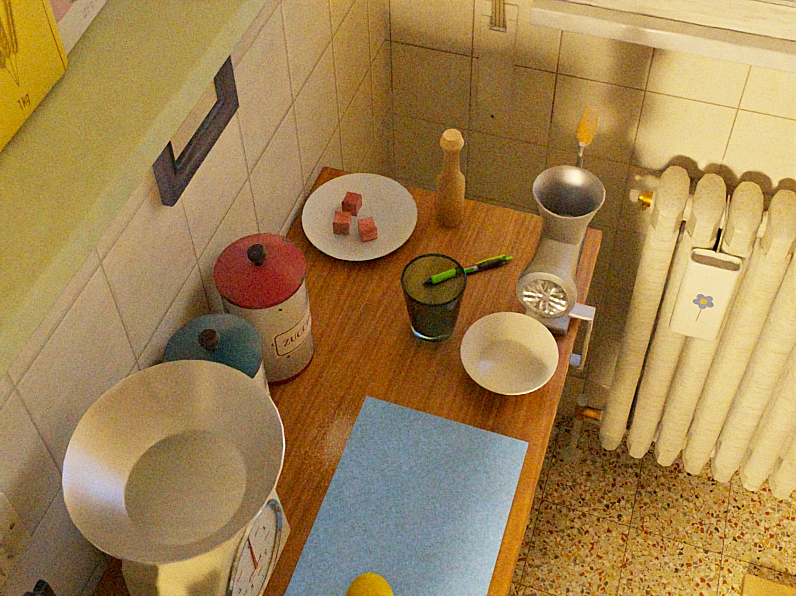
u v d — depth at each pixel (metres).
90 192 0.546
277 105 1.260
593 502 2.102
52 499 0.938
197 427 0.948
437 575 1.058
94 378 0.964
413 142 1.797
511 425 1.181
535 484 1.131
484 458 1.149
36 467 0.898
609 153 1.660
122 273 0.971
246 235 1.257
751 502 2.092
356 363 1.247
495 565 1.067
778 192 1.535
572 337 1.264
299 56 1.295
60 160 0.563
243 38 1.118
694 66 1.486
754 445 1.919
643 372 2.038
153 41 0.635
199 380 0.937
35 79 0.578
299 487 1.135
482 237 1.381
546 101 1.628
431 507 1.110
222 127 1.082
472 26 1.572
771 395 1.863
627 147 1.638
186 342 1.065
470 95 1.674
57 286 0.520
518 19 1.533
